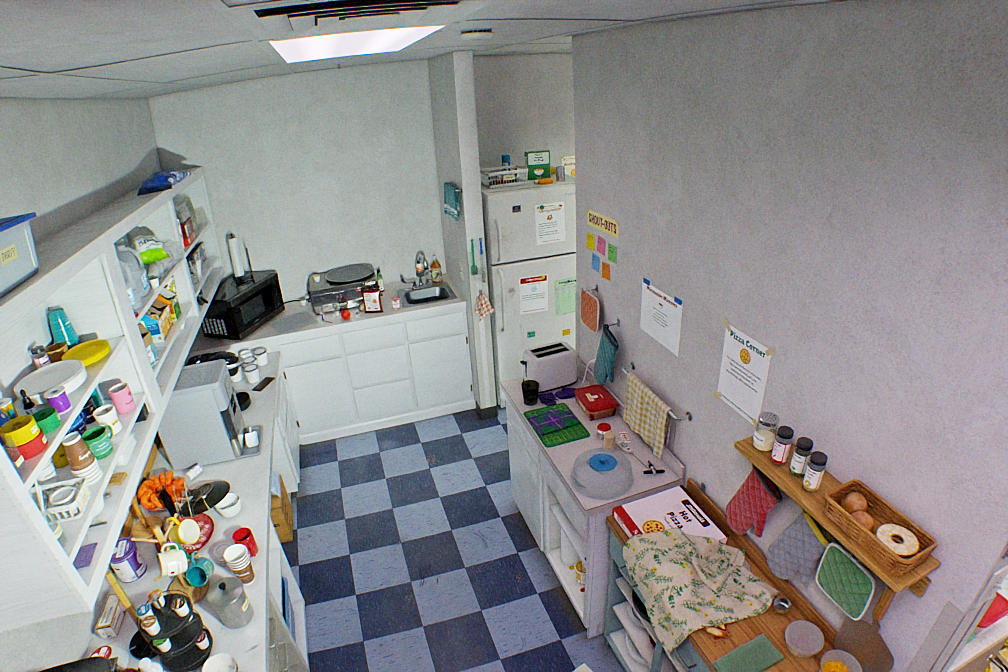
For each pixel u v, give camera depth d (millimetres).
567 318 4083
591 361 2692
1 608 1118
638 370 2369
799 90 1243
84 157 2197
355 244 4125
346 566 2874
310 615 2560
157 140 3337
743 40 1380
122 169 2681
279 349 3594
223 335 3490
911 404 1100
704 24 1513
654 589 1683
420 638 2448
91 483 1471
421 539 3062
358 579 2790
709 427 1921
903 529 1109
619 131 2138
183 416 2355
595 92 2252
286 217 3869
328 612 2582
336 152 3813
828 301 1304
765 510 1580
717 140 1595
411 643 2421
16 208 1613
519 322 3962
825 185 1239
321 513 3266
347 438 3992
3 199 1543
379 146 3900
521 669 2279
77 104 2151
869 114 1067
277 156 3680
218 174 3581
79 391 1500
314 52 2056
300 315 3830
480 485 3477
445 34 1966
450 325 3951
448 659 2339
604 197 2374
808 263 1348
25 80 1269
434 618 2557
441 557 2933
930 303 1018
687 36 1603
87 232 1818
